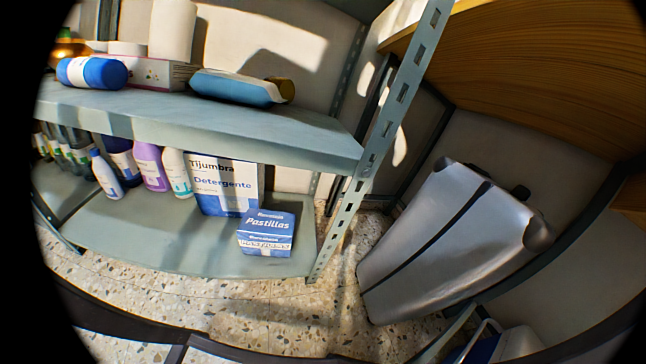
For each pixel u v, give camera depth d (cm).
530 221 10.8
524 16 7.9
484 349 17.9
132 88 9.3
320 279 43.4
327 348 24.7
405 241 28.8
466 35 17.8
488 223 15.2
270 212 35.7
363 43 37.3
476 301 32.5
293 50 35.5
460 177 21.0
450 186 22.2
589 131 12.2
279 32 31.2
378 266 35.0
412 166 84.4
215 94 17.6
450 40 21.5
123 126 5.5
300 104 45.6
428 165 76.4
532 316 18.1
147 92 10.5
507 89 24.8
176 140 9.0
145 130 7.0
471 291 14.8
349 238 65.7
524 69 15.8
